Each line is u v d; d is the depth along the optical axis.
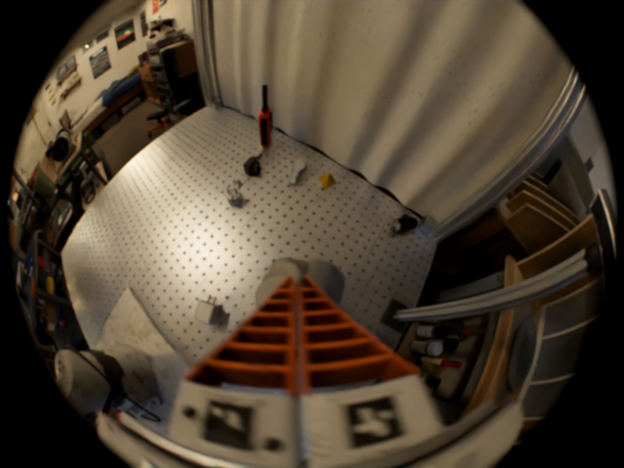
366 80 0.323
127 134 1.506
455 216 0.375
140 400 0.131
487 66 0.148
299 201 0.475
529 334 0.232
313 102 0.443
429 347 0.640
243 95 0.556
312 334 0.061
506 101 0.161
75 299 0.212
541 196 0.308
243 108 0.609
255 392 0.262
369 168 0.514
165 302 0.312
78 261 0.270
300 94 0.440
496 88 0.161
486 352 0.314
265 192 0.475
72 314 0.279
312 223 0.451
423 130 0.338
